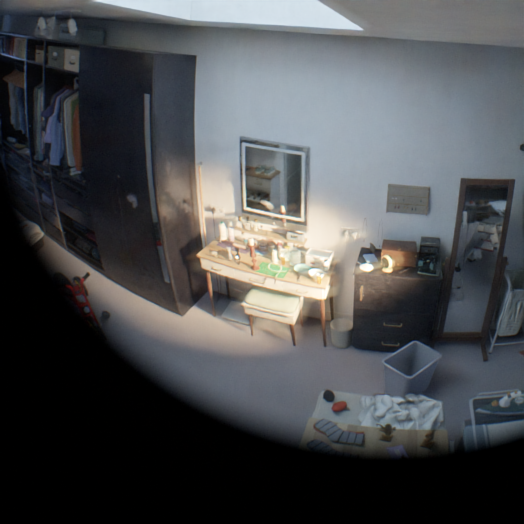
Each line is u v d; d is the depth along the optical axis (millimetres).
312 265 2526
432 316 2222
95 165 2263
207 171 2816
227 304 2588
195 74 2843
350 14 1420
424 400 1183
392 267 2317
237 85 2830
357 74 2772
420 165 2710
